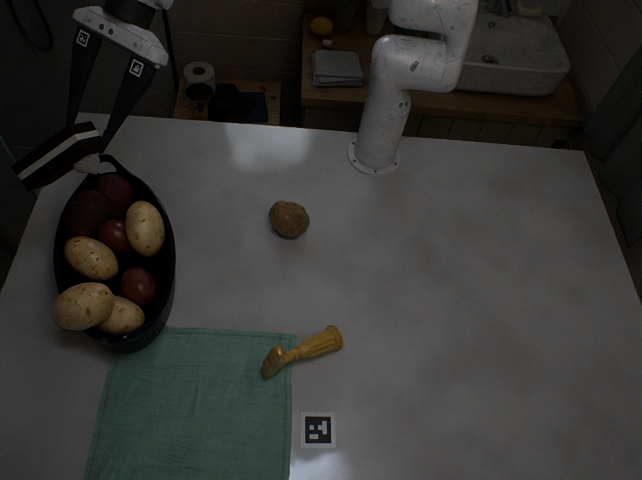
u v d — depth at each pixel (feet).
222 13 5.563
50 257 3.114
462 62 2.983
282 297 3.126
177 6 5.486
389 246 3.415
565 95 5.180
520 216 3.676
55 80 6.287
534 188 3.843
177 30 5.746
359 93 4.863
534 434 2.815
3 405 2.615
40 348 2.799
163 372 2.796
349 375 2.898
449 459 2.697
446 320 3.153
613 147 4.273
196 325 2.970
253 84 6.039
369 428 2.746
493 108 4.946
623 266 3.523
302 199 3.559
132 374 2.772
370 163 3.700
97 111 6.734
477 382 2.950
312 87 4.843
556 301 3.309
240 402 2.750
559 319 3.237
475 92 5.052
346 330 3.049
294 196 3.566
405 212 3.588
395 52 2.963
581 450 2.790
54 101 6.577
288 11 5.548
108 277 2.921
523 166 3.960
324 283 3.210
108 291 2.534
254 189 3.565
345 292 3.190
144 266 3.098
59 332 2.861
